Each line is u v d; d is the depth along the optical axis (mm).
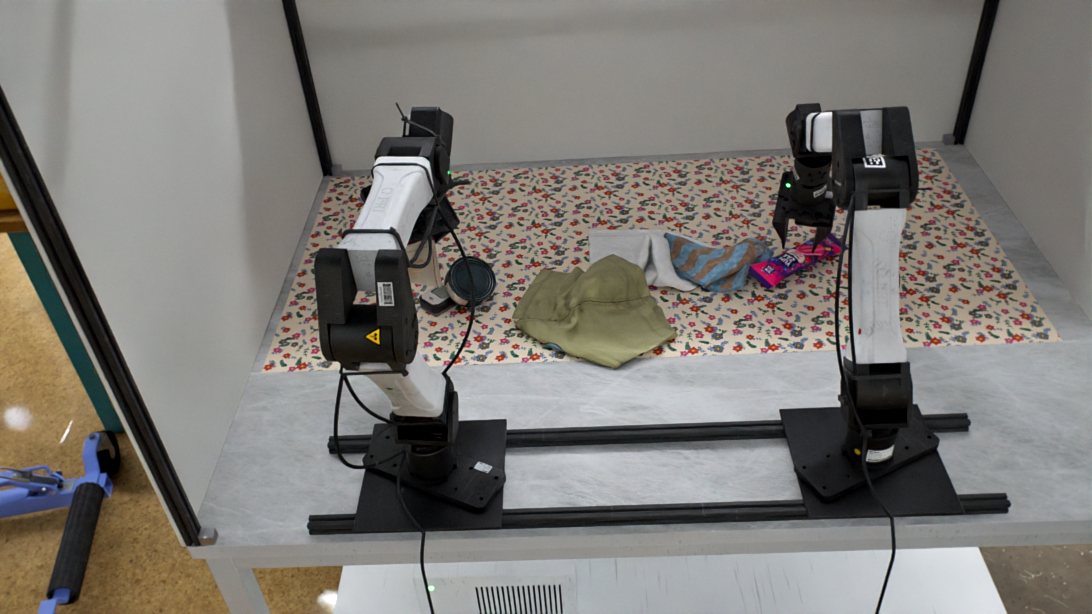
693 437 1331
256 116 1595
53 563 2329
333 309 954
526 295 1626
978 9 1779
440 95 1903
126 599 2231
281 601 2200
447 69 1868
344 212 1881
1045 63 1589
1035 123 1632
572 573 1752
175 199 1259
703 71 1864
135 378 1125
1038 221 1637
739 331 1518
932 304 1540
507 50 1841
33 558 2345
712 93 1893
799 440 1290
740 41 1824
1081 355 1424
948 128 1936
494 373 1477
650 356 1484
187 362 1275
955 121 1926
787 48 1832
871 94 1891
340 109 1925
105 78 1083
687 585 1898
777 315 1543
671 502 1253
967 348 1453
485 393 1442
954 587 1855
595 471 1304
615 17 1797
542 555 1265
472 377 1472
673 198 1845
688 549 1253
